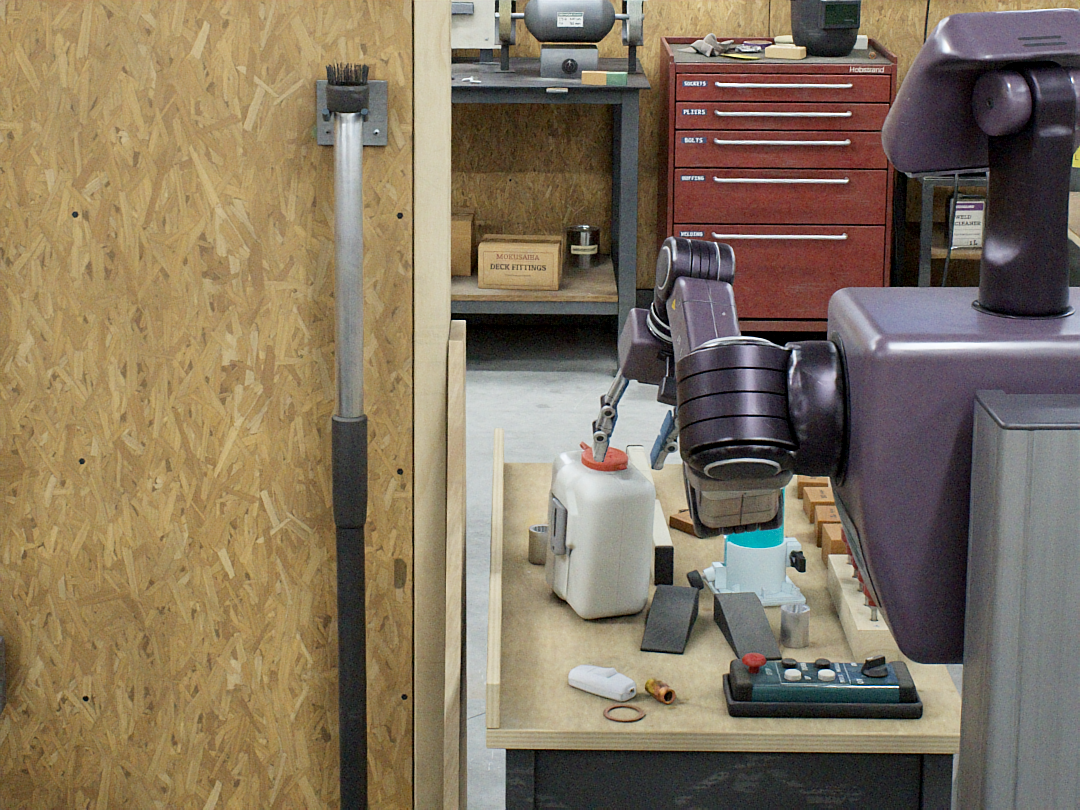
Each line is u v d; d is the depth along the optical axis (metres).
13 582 2.722
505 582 2.756
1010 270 1.823
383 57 2.606
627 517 2.600
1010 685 1.696
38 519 2.708
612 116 7.316
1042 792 1.712
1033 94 1.797
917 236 7.053
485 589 5.079
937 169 1.869
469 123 7.327
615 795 2.383
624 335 2.514
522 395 6.625
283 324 2.662
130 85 2.616
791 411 1.842
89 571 2.718
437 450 2.685
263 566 2.714
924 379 1.763
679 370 1.889
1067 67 1.833
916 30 7.253
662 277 2.429
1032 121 1.800
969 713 1.761
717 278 2.416
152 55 2.610
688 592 2.637
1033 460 1.667
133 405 2.682
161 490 2.700
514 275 6.848
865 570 1.844
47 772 2.763
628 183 6.722
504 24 6.787
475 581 5.128
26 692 2.746
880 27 7.253
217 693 2.742
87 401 2.682
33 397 2.682
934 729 2.344
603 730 2.340
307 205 2.637
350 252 2.562
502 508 2.876
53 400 2.683
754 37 7.214
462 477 2.645
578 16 6.771
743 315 6.906
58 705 2.748
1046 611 1.687
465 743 2.951
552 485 2.679
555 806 2.386
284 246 2.646
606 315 7.432
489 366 6.938
